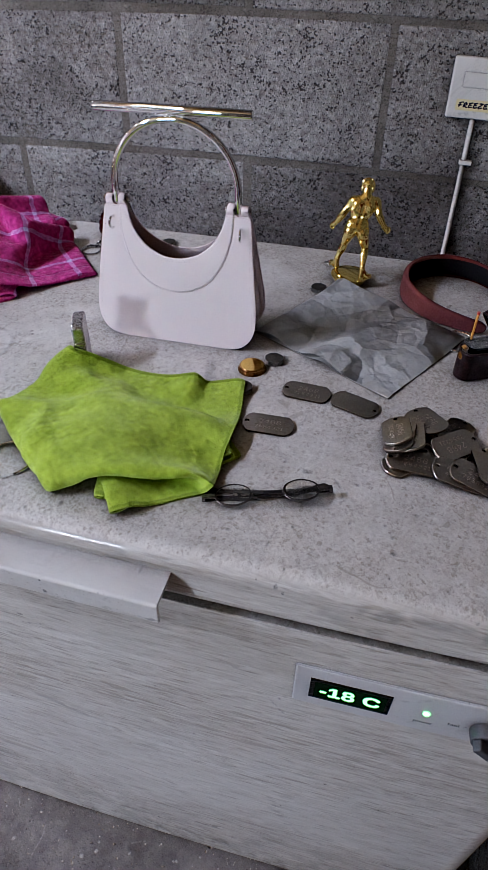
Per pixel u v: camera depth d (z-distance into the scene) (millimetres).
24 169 1193
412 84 930
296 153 1043
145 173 1135
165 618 556
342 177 1049
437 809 682
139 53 1002
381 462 562
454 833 717
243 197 1119
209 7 933
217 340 700
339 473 554
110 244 673
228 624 535
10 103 1111
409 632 468
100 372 653
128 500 512
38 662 697
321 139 1018
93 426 551
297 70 959
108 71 1033
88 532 503
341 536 499
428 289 819
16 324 740
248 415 610
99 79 1045
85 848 1047
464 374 657
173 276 672
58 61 1042
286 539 497
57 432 550
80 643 635
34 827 1070
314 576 471
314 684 557
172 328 706
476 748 515
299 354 697
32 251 848
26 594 597
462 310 779
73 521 509
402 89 938
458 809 668
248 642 546
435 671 500
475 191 1006
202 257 654
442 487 542
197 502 526
